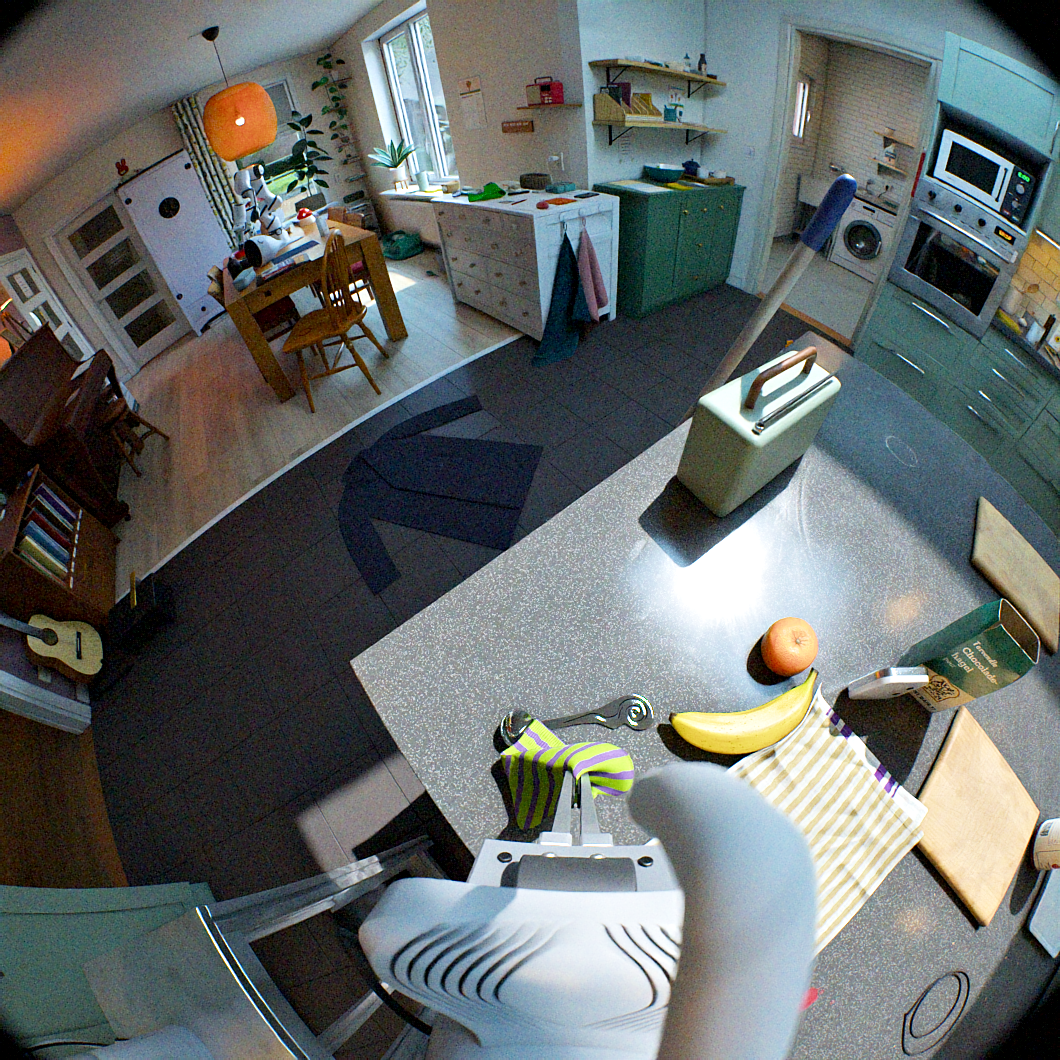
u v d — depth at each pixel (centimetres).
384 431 200.7
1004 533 36.2
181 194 235.1
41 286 186.5
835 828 25.8
